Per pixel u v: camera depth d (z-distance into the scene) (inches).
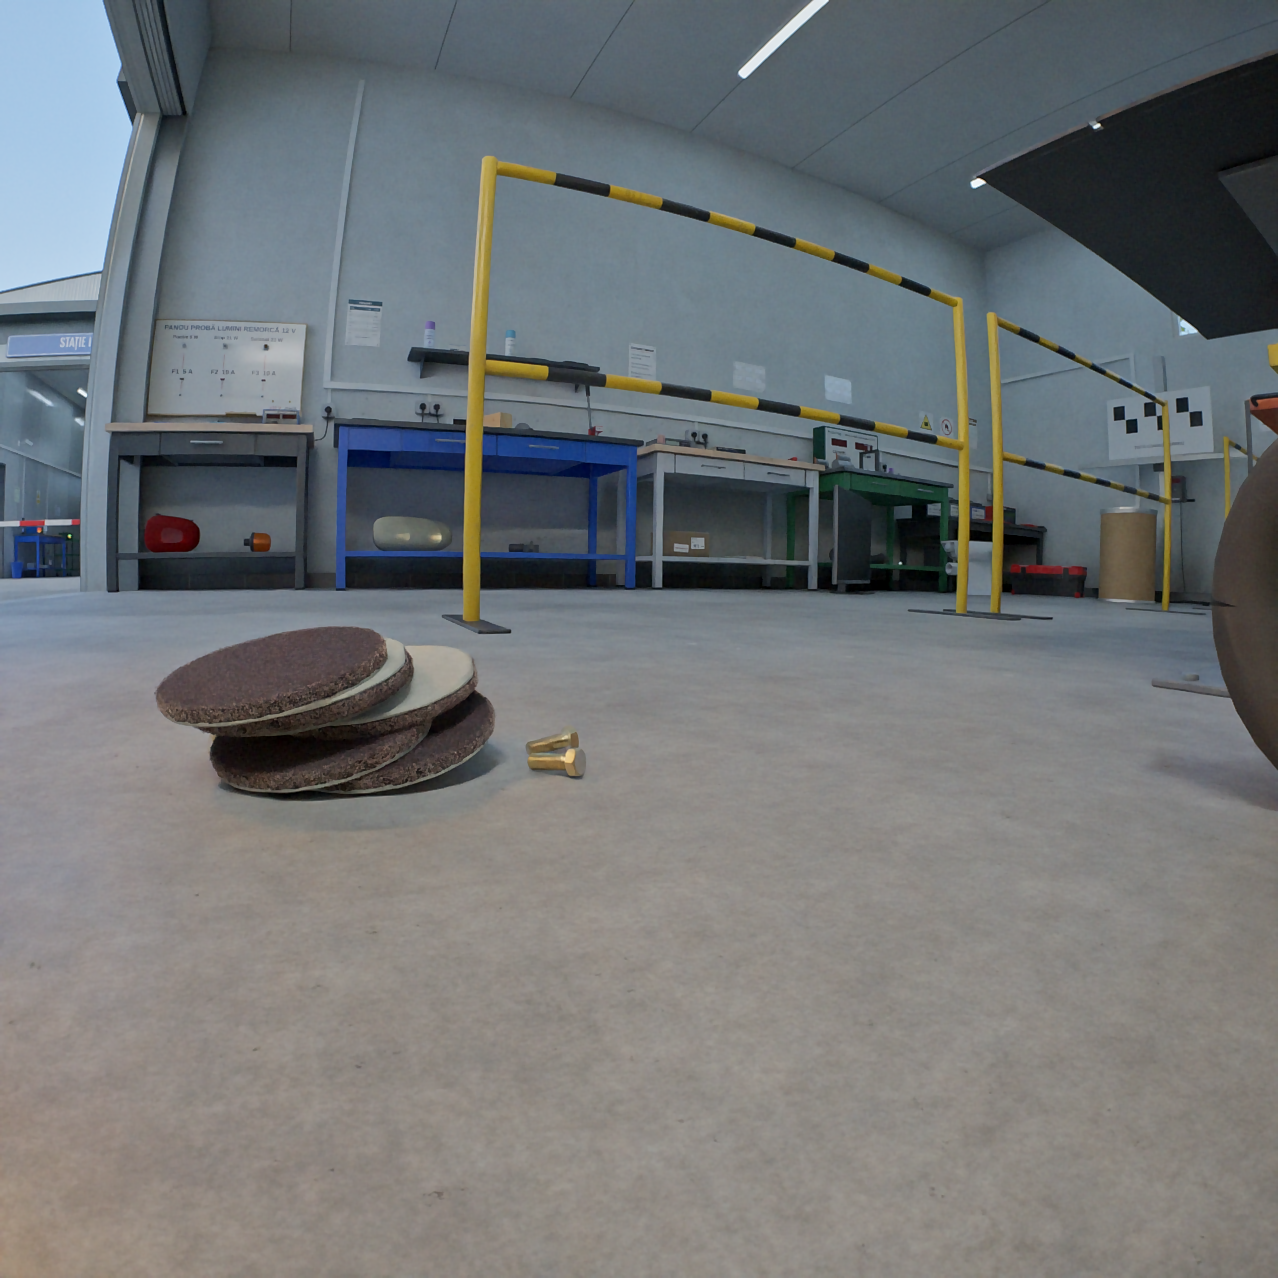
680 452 155.43
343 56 134.79
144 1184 3.25
